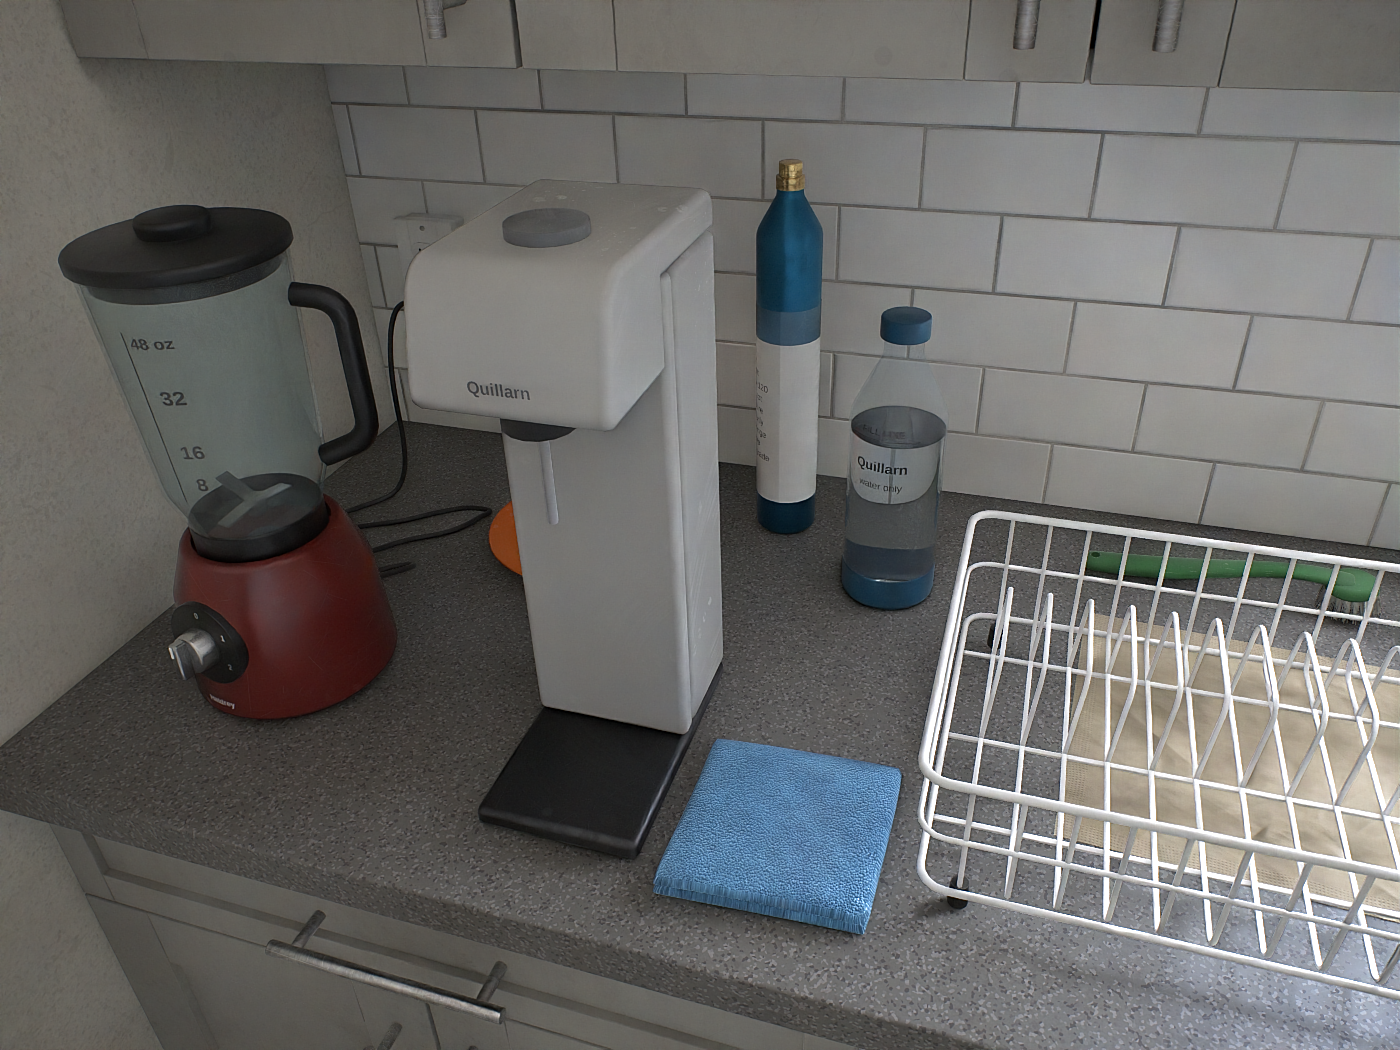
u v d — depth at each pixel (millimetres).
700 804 770
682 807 790
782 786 781
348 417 1256
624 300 572
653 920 708
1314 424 1001
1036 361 1052
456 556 1081
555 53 723
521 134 1096
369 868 751
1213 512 1076
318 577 839
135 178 920
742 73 692
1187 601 981
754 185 1048
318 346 1185
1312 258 929
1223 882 719
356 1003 916
